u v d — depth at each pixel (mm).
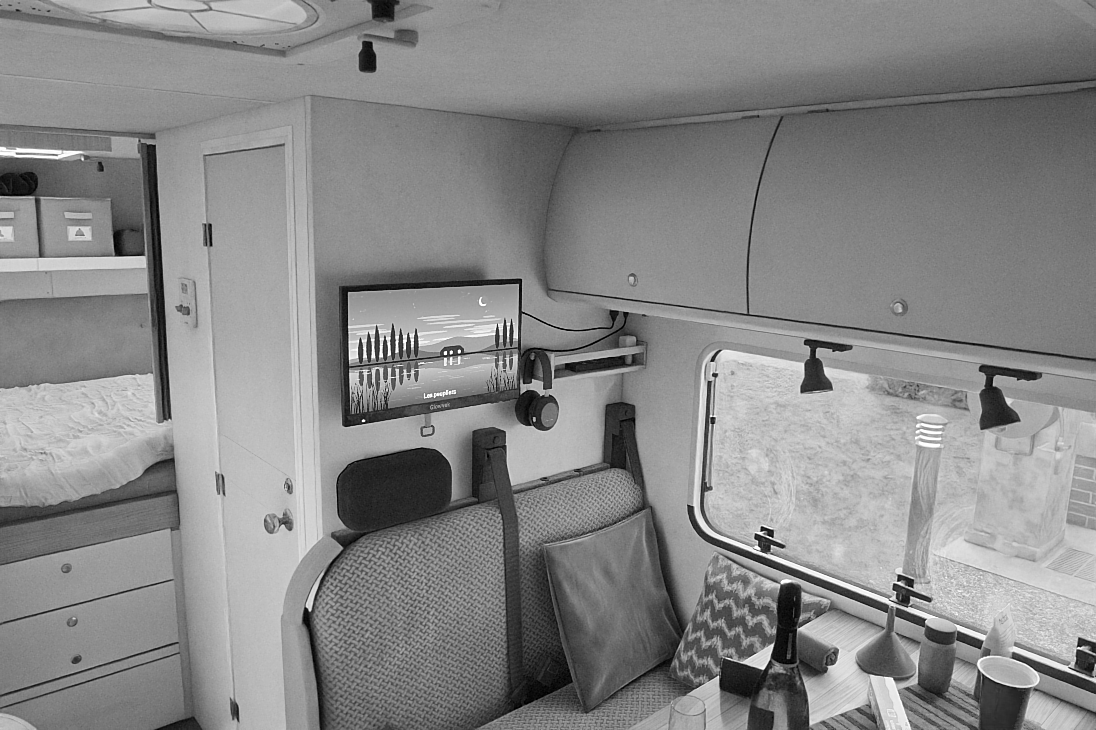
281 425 1806
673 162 1693
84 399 3216
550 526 1970
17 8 878
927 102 1338
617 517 2128
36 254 3194
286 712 1676
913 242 1288
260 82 1394
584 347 2097
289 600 1616
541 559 1956
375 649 1660
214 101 1647
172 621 2560
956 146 1259
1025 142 1183
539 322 2011
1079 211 1111
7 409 3012
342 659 1613
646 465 2212
